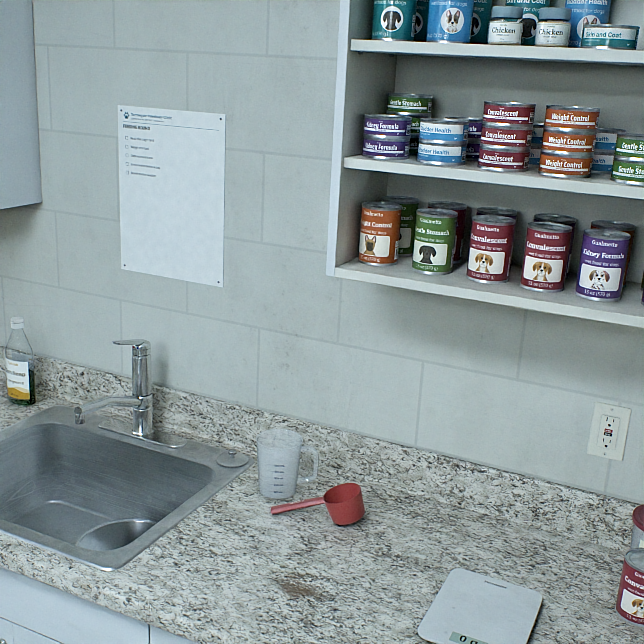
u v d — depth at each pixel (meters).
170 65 1.865
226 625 1.378
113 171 2.009
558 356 1.644
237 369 1.995
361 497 1.687
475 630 1.370
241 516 1.709
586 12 1.380
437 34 1.395
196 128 1.874
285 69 1.745
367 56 1.496
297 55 1.726
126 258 2.055
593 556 1.632
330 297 1.835
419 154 1.460
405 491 1.843
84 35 1.946
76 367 2.199
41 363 2.250
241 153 1.842
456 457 1.798
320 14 1.682
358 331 1.825
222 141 1.853
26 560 1.527
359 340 1.830
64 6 1.951
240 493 1.799
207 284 1.968
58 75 2.009
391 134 1.465
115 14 1.895
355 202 1.563
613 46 1.276
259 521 1.694
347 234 1.554
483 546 1.646
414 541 1.651
